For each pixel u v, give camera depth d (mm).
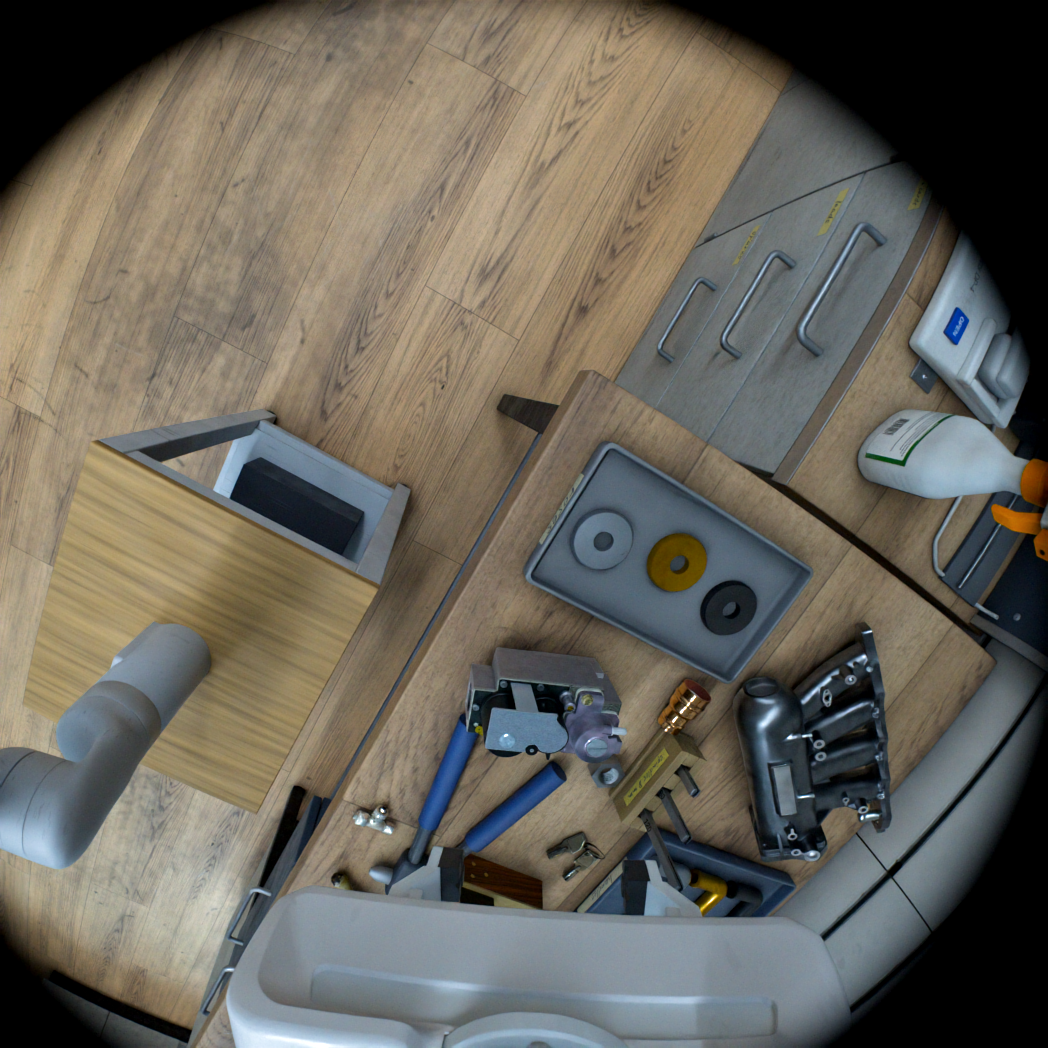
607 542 438
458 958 161
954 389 436
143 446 648
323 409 1212
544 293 1146
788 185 735
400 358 1181
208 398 1190
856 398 447
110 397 1175
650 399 892
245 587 649
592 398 402
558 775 501
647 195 1080
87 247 1057
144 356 1149
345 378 1191
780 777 452
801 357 537
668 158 1053
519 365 1197
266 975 145
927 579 514
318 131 1011
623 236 1109
